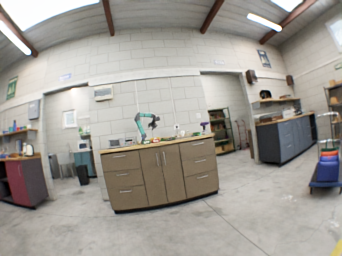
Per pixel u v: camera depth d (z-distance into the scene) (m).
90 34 2.282
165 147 1.723
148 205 1.592
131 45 2.431
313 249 0.298
